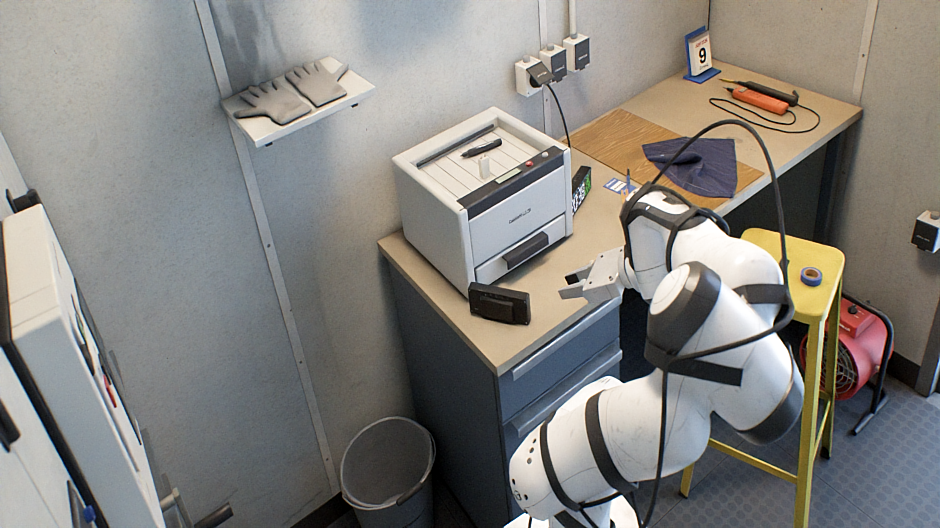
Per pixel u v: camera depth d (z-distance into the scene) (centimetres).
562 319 162.9
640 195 120.0
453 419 197.6
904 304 225.4
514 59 208.0
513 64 208.4
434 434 219.1
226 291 178.2
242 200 172.5
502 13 199.8
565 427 101.8
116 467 85.3
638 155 213.2
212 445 191.1
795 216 250.6
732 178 195.4
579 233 187.8
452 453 209.1
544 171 172.5
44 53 138.0
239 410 192.5
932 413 224.5
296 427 206.1
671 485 218.9
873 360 217.6
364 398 218.0
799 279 177.0
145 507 89.5
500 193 166.2
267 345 190.7
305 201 182.8
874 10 203.0
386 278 207.1
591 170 211.5
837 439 222.2
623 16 228.8
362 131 185.8
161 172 158.8
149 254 163.5
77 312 89.9
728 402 83.1
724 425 233.0
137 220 159.3
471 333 164.0
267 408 197.7
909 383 232.9
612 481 94.1
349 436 219.6
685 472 211.0
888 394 229.9
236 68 160.9
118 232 157.7
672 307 82.2
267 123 147.1
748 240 191.9
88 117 146.3
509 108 213.2
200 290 174.0
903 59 201.0
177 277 169.4
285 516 215.1
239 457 197.7
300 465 211.8
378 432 220.0
